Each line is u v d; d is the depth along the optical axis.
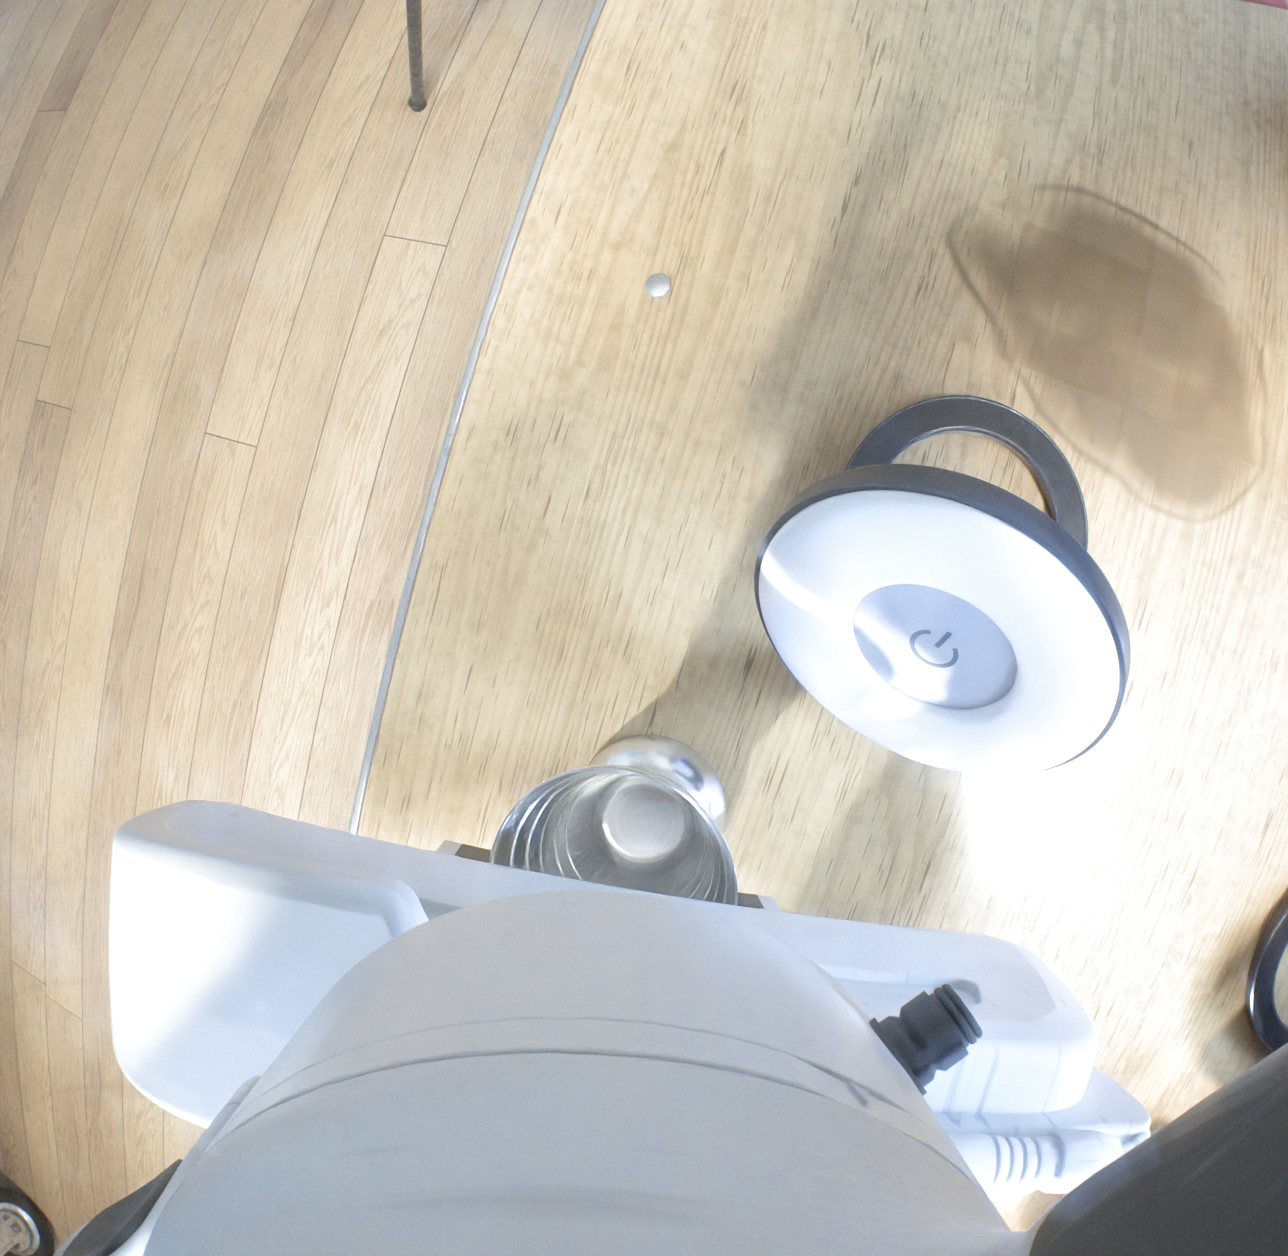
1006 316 0.282
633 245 0.295
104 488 1.109
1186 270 0.271
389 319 1.042
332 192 1.039
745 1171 0.055
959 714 0.242
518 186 1.011
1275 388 0.270
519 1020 0.071
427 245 1.030
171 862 0.137
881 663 0.246
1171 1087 0.294
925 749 0.256
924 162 0.280
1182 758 0.285
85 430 1.108
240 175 1.052
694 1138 0.057
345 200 1.037
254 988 0.137
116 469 1.105
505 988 0.079
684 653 0.303
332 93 1.028
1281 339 0.268
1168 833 0.288
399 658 0.315
